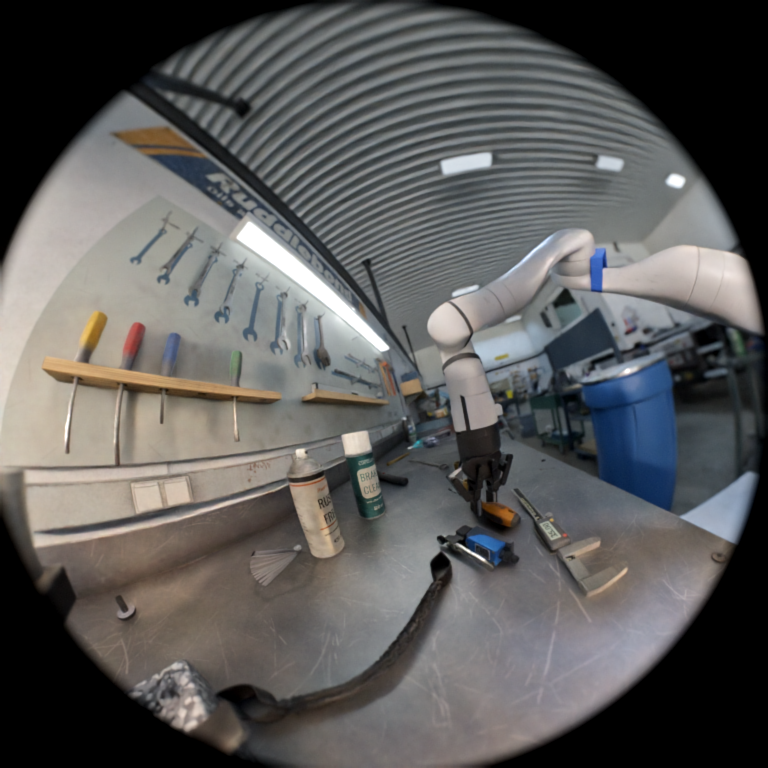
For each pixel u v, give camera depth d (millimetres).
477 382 208
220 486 218
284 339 484
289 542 217
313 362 670
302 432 512
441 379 10364
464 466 215
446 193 1924
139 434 107
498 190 1555
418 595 94
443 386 10264
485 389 208
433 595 81
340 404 774
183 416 198
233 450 286
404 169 1452
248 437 333
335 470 568
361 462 325
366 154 1136
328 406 686
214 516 175
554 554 65
